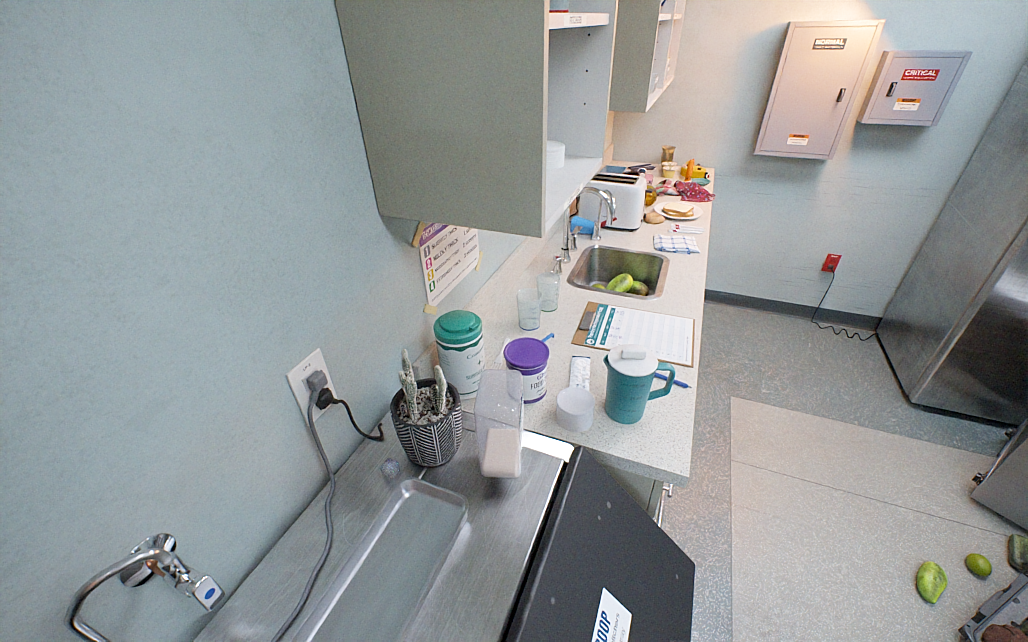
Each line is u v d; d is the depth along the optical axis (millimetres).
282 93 562
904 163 2220
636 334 1220
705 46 2268
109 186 414
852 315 2707
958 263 2011
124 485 477
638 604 702
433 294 1018
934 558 1579
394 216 772
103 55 391
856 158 2283
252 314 584
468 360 961
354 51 634
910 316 2312
